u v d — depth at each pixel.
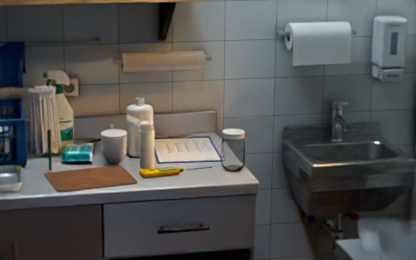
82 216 3.037
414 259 2.524
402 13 3.776
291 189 3.845
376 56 3.732
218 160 3.342
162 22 3.507
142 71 3.505
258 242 3.897
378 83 3.831
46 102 3.306
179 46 3.612
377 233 4.007
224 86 3.692
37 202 2.982
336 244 2.640
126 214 3.067
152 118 3.369
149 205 3.077
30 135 3.363
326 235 3.957
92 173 3.184
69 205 3.008
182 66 3.522
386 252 2.568
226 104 3.713
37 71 3.519
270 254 3.923
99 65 3.564
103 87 3.589
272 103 3.754
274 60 3.710
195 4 3.584
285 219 3.897
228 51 3.660
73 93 3.526
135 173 3.204
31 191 3.017
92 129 3.601
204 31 3.618
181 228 3.080
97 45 3.543
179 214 3.108
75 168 3.250
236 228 3.165
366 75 3.811
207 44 3.634
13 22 3.454
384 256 2.541
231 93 3.706
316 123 3.817
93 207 3.037
